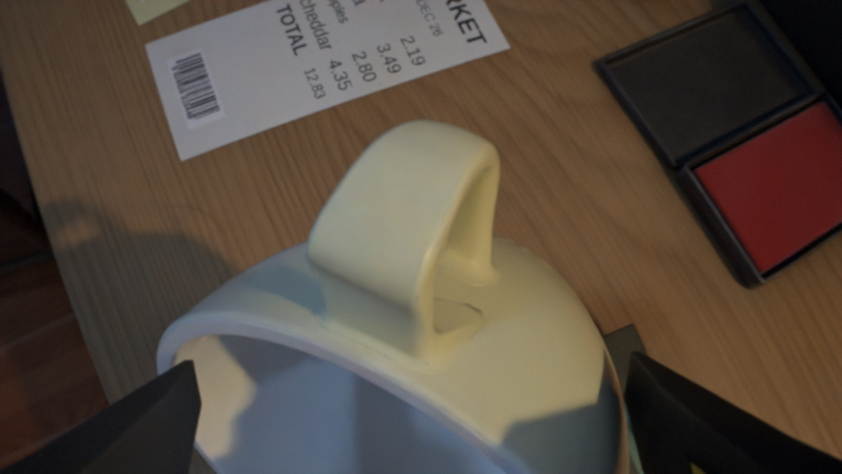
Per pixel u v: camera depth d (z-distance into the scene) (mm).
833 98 372
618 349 301
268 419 168
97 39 358
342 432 178
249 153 343
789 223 334
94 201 332
